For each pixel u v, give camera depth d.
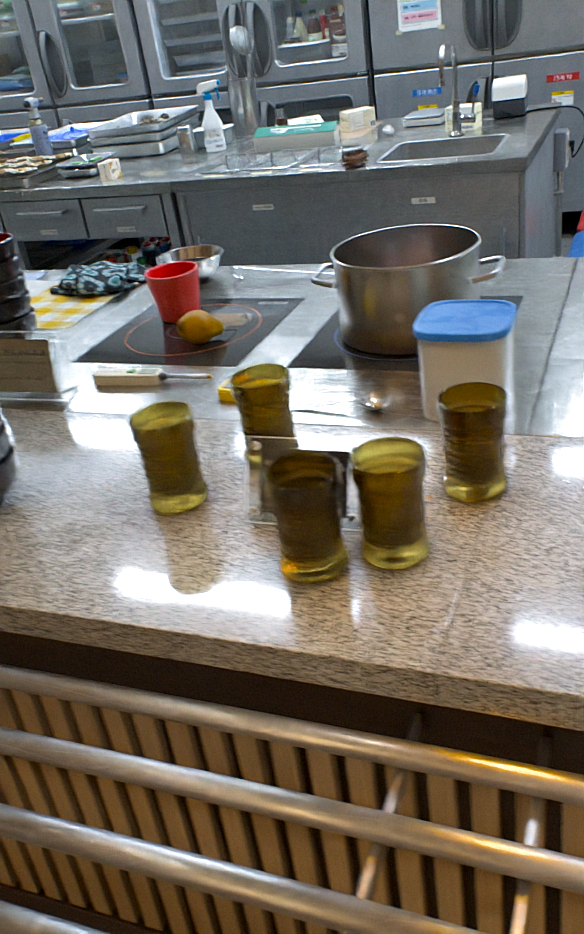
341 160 2.692
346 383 1.319
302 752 0.962
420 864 0.965
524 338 1.378
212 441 1.208
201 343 1.544
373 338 1.383
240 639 0.828
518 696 0.732
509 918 0.976
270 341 1.522
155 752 1.039
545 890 0.925
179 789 0.768
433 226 1.493
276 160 3.001
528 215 2.633
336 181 2.719
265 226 2.921
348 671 0.791
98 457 1.213
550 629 0.782
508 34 4.027
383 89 4.346
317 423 1.213
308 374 1.370
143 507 1.073
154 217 3.028
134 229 3.081
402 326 1.352
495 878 0.926
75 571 0.969
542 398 1.185
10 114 5.187
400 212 2.707
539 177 2.816
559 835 0.879
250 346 1.513
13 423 1.358
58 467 1.202
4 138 4.181
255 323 1.615
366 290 1.347
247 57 3.477
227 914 1.167
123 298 1.872
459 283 1.342
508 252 2.649
